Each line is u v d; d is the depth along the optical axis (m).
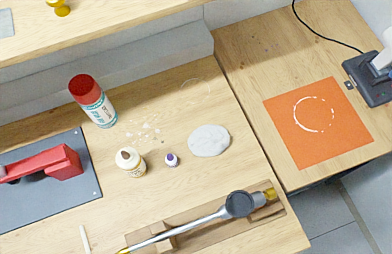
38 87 0.909
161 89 0.985
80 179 0.881
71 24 0.519
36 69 0.918
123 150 0.752
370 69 0.921
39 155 0.789
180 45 0.949
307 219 1.713
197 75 0.999
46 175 0.887
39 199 0.865
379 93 0.936
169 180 0.889
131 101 0.973
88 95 0.757
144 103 0.970
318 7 1.080
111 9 0.528
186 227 0.690
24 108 0.914
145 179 0.891
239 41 1.039
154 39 0.958
